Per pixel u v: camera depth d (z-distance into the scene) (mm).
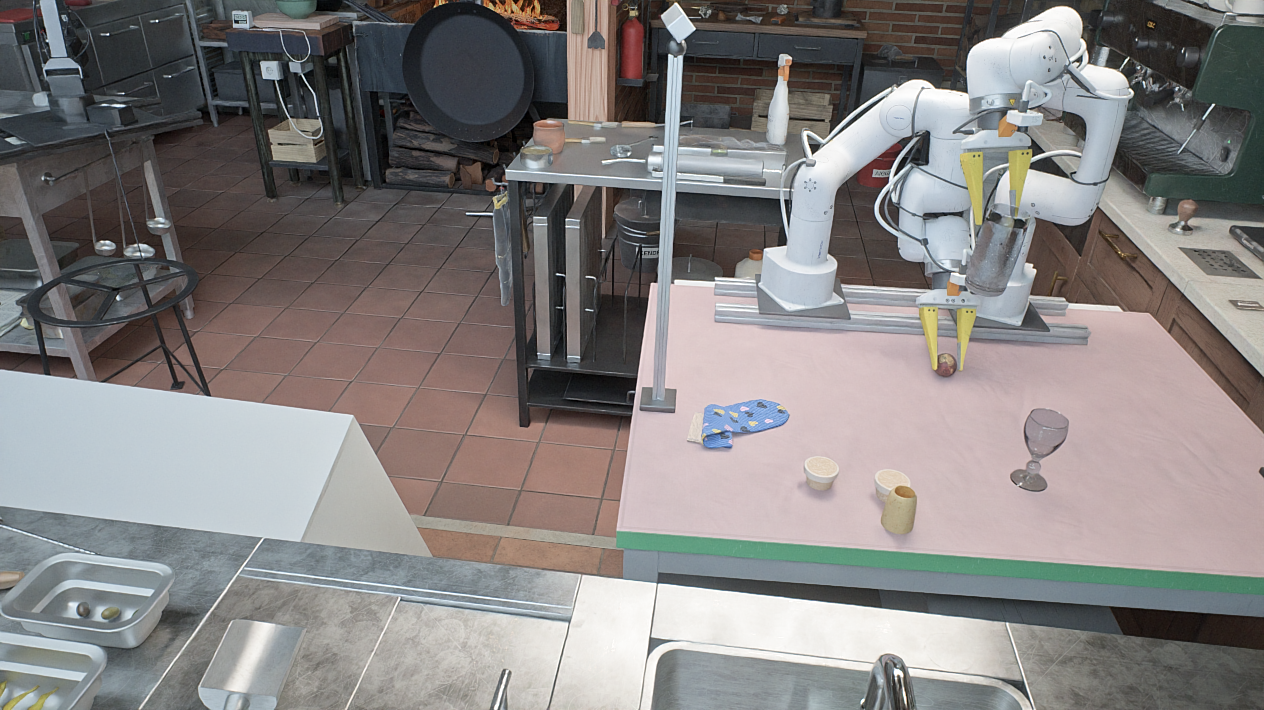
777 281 1694
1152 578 1138
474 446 2794
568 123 2871
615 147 2558
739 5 5226
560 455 2764
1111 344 1666
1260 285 1850
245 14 4193
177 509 1381
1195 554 1157
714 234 4418
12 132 2541
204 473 1420
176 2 5404
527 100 4371
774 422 1396
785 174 1714
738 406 1433
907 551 1148
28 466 1441
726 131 2840
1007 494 1258
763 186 2373
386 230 4347
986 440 1375
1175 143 2392
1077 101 1425
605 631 1038
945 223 1515
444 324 3504
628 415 2813
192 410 1497
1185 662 1018
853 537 1169
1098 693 977
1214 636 1691
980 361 1595
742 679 1030
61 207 4505
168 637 1010
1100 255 2368
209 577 1095
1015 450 1354
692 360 1569
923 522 1200
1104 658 1021
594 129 2817
